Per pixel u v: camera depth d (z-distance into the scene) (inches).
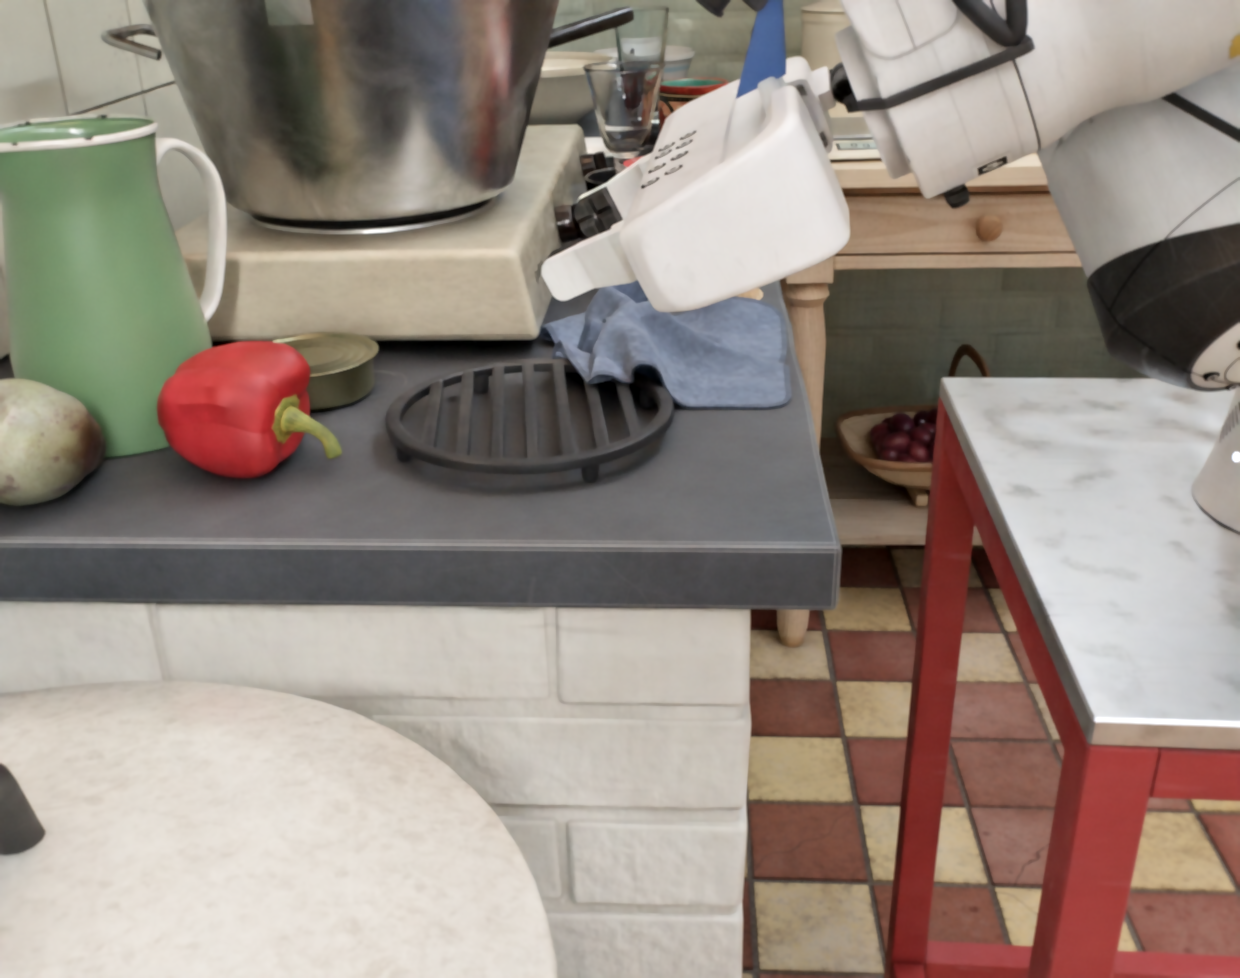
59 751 17.56
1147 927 59.55
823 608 25.24
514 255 34.39
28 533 26.16
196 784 16.74
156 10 34.32
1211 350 18.69
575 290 19.63
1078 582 26.86
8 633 27.46
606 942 30.28
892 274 94.64
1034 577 27.12
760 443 29.39
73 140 27.02
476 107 35.51
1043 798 68.30
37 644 27.54
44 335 28.59
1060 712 24.75
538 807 28.74
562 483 27.66
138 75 45.37
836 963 58.10
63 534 26.07
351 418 31.65
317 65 32.99
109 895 14.58
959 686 78.26
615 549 24.98
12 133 29.51
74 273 28.12
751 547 24.77
